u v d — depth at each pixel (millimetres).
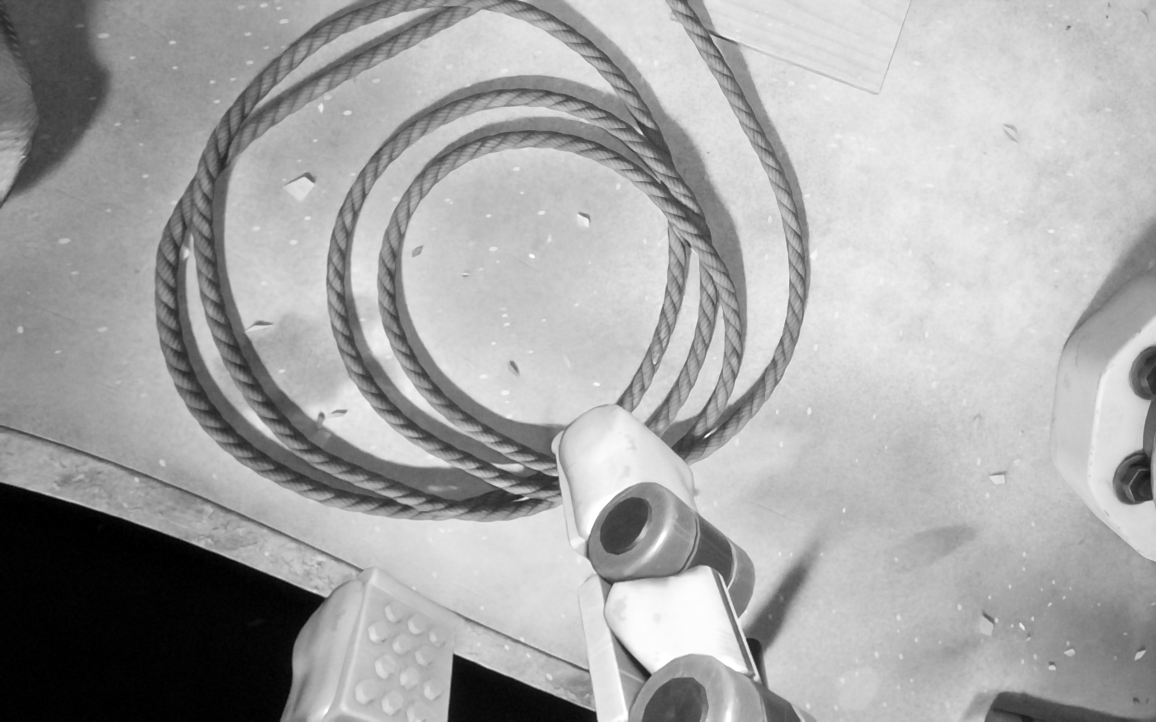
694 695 68
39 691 919
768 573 366
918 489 389
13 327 282
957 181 400
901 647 383
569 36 343
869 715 377
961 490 395
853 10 375
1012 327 405
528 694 1080
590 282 350
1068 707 408
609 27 356
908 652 384
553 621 337
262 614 984
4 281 282
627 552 86
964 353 398
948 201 398
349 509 307
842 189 384
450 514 313
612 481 97
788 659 367
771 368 364
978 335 400
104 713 935
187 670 958
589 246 350
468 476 330
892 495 385
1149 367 365
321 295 315
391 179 326
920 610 387
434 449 319
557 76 349
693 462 345
